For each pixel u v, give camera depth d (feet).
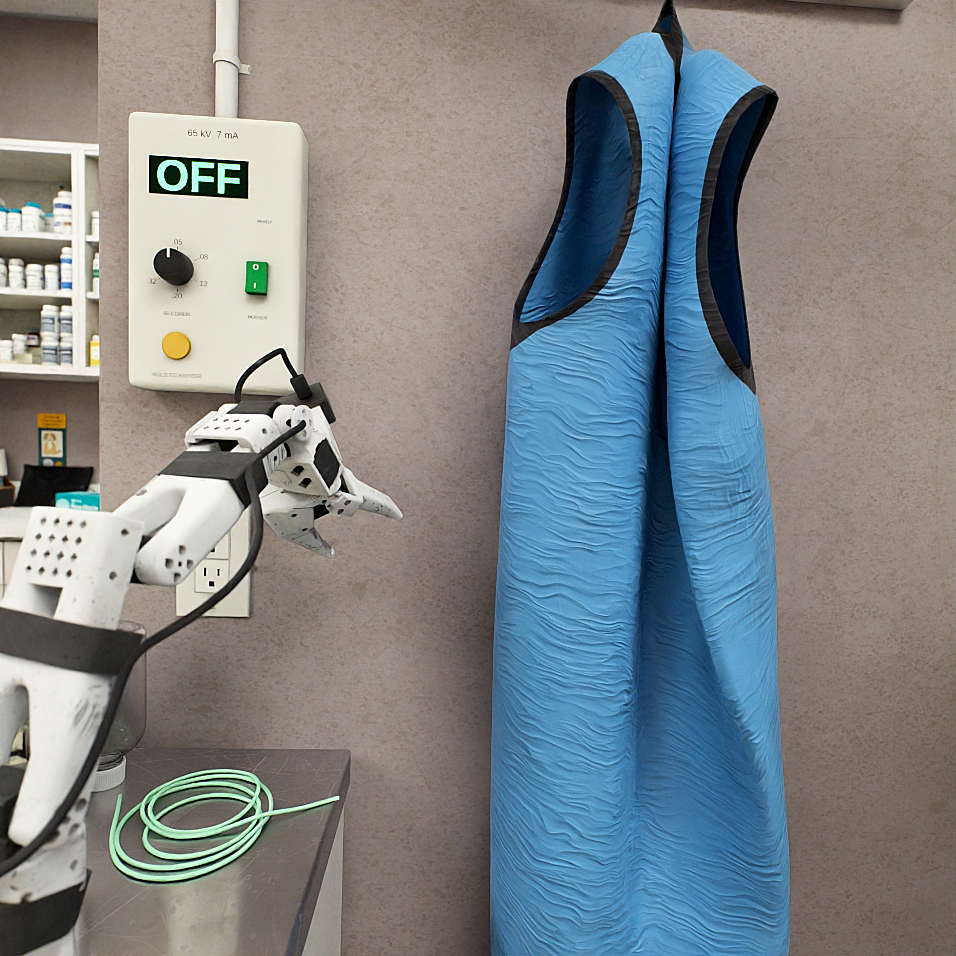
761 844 1.579
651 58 1.518
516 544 1.573
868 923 2.117
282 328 1.748
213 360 1.743
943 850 2.114
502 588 1.643
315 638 1.940
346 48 1.824
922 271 1.970
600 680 1.540
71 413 7.709
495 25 1.844
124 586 0.932
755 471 1.447
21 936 0.799
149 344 1.730
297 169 1.727
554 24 1.853
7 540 6.339
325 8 1.813
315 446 1.382
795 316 1.957
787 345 1.962
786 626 2.026
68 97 7.454
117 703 0.865
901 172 1.944
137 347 1.729
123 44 1.788
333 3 1.813
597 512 1.496
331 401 1.892
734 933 1.689
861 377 1.983
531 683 1.574
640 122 1.438
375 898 2.010
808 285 1.952
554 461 1.492
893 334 1.979
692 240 1.468
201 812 1.551
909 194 1.951
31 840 0.776
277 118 1.826
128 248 1.828
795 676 2.040
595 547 1.504
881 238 1.955
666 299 1.528
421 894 2.018
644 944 1.754
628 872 1.714
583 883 1.577
